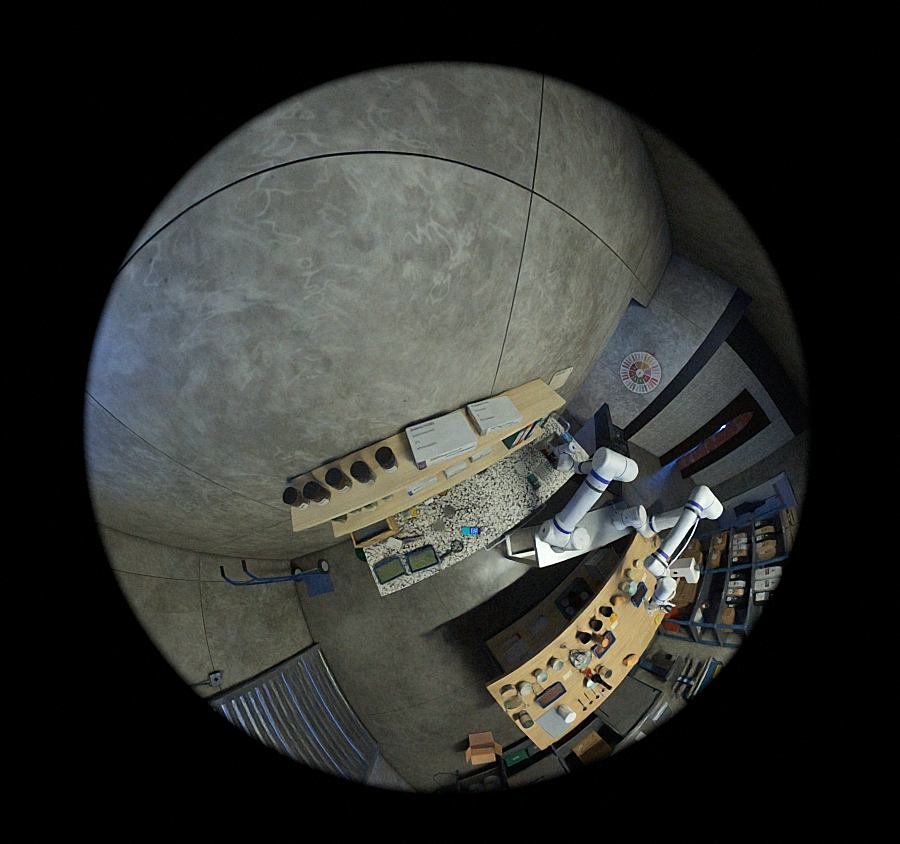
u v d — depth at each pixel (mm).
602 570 1062
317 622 1000
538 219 265
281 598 917
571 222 279
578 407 2762
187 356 119
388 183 133
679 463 2118
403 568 912
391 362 465
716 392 890
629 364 1618
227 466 332
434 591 1415
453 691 646
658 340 1135
